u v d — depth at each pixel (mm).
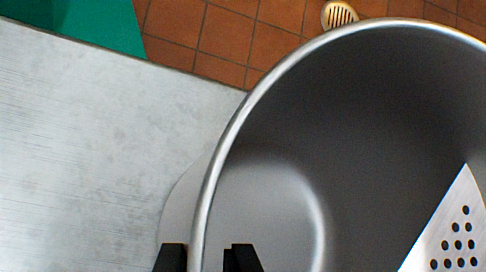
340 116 181
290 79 127
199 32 1221
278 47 1309
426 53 131
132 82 216
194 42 1210
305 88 150
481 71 133
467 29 1629
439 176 175
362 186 213
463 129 156
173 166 216
